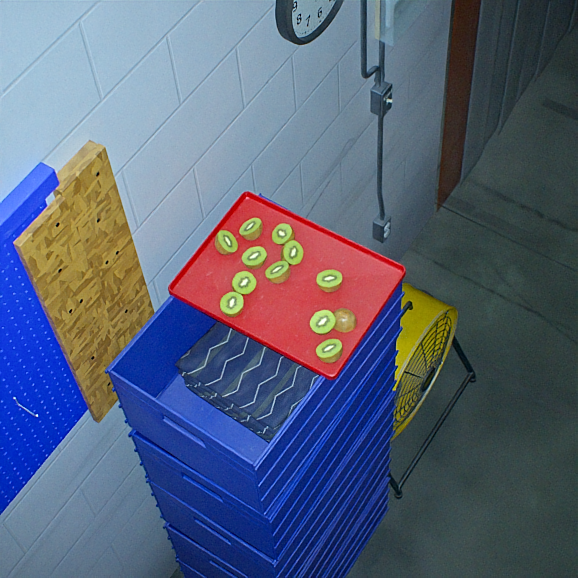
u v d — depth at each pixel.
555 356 4.026
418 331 3.418
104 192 2.153
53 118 1.976
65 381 2.394
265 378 2.567
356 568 3.627
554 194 4.436
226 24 2.352
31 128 1.934
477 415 3.911
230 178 2.699
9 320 2.101
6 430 2.273
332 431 2.637
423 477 3.792
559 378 3.976
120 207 2.230
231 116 2.559
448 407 3.876
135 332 2.536
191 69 2.311
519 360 4.025
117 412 2.741
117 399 2.583
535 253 4.282
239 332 2.645
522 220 4.373
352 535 3.392
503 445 3.842
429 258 4.295
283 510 2.582
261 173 2.841
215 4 2.277
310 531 2.900
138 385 2.579
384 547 3.662
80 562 2.958
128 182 2.296
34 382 2.283
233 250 2.554
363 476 3.141
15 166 1.944
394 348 2.823
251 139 2.703
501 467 3.797
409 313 3.462
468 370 3.939
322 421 2.525
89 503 2.839
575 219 4.362
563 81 4.772
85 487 2.776
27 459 2.404
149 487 3.139
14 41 1.794
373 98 3.249
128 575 3.306
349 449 2.875
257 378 2.567
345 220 3.554
